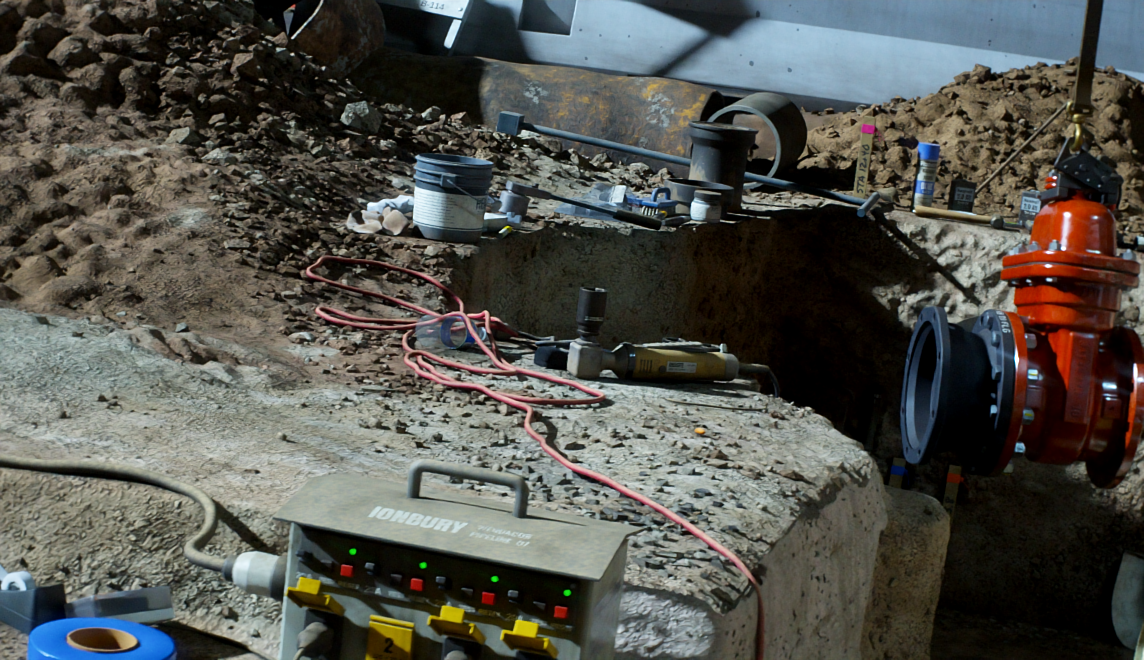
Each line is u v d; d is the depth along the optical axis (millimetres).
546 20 8076
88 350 3535
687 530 3005
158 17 6021
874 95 7821
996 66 7867
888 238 6462
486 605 2374
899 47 7910
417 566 2388
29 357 3452
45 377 3391
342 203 5340
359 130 6119
